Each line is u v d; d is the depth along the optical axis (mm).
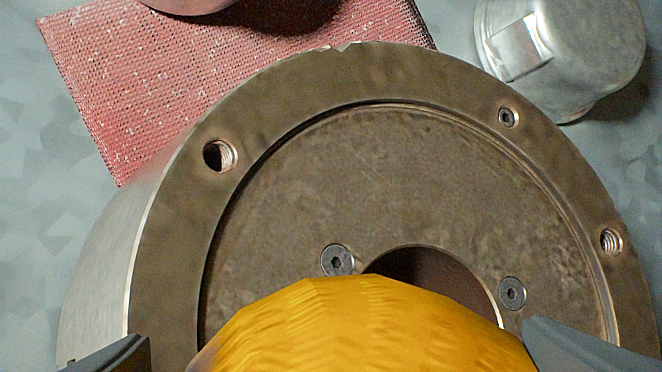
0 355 252
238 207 227
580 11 345
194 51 299
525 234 268
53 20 280
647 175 391
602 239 287
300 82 241
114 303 213
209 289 219
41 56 278
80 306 241
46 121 274
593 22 347
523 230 268
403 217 250
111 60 286
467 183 263
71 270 267
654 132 400
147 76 290
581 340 109
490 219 264
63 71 279
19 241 262
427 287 276
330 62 247
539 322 122
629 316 276
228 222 225
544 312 265
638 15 361
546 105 360
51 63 279
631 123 394
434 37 353
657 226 387
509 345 119
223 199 223
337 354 106
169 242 214
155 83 290
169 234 214
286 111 237
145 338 125
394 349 107
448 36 357
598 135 383
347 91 247
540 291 266
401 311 112
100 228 254
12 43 275
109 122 281
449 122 265
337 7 331
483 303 261
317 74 244
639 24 360
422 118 261
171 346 208
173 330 210
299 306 115
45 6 282
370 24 336
